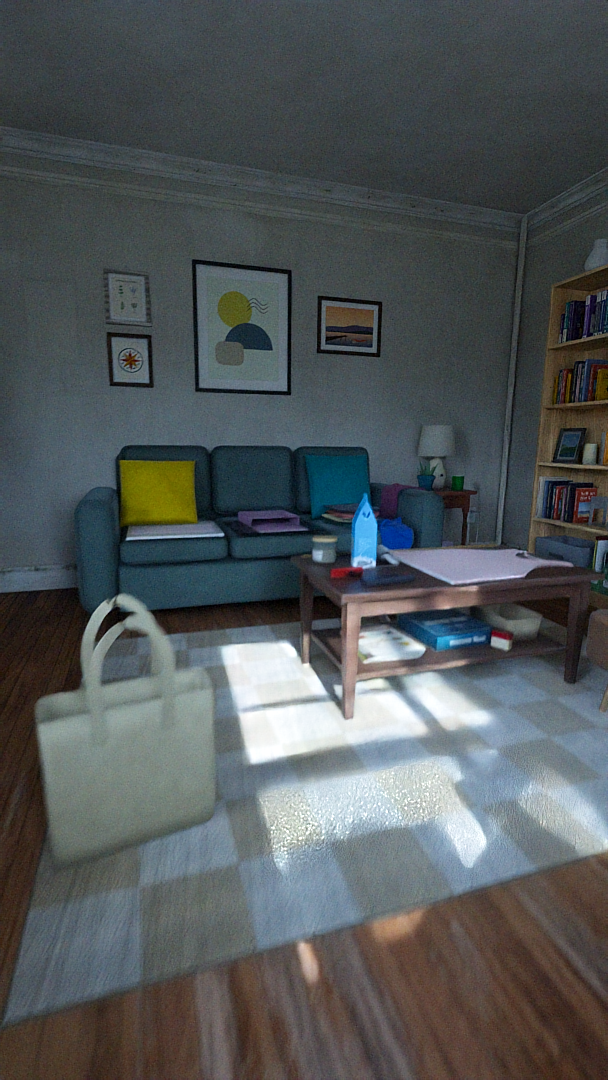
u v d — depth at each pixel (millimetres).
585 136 2624
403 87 2276
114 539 2349
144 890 1023
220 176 2971
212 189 2986
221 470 2982
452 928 955
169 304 3027
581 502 3010
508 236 3592
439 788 1334
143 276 2953
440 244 3455
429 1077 730
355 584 1651
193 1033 782
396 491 2990
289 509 3131
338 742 1534
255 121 2528
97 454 3057
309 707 1735
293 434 3389
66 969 869
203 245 3025
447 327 3578
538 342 3554
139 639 2315
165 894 1014
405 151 2774
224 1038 776
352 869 1078
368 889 1030
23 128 2603
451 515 3861
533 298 3579
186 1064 743
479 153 2787
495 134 2614
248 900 1003
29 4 1861
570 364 3142
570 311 2975
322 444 3461
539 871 1078
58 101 2393
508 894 1029
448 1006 823
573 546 2983
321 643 1924
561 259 3332
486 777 1380
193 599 2489
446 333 3584
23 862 1095
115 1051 758
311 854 1116
